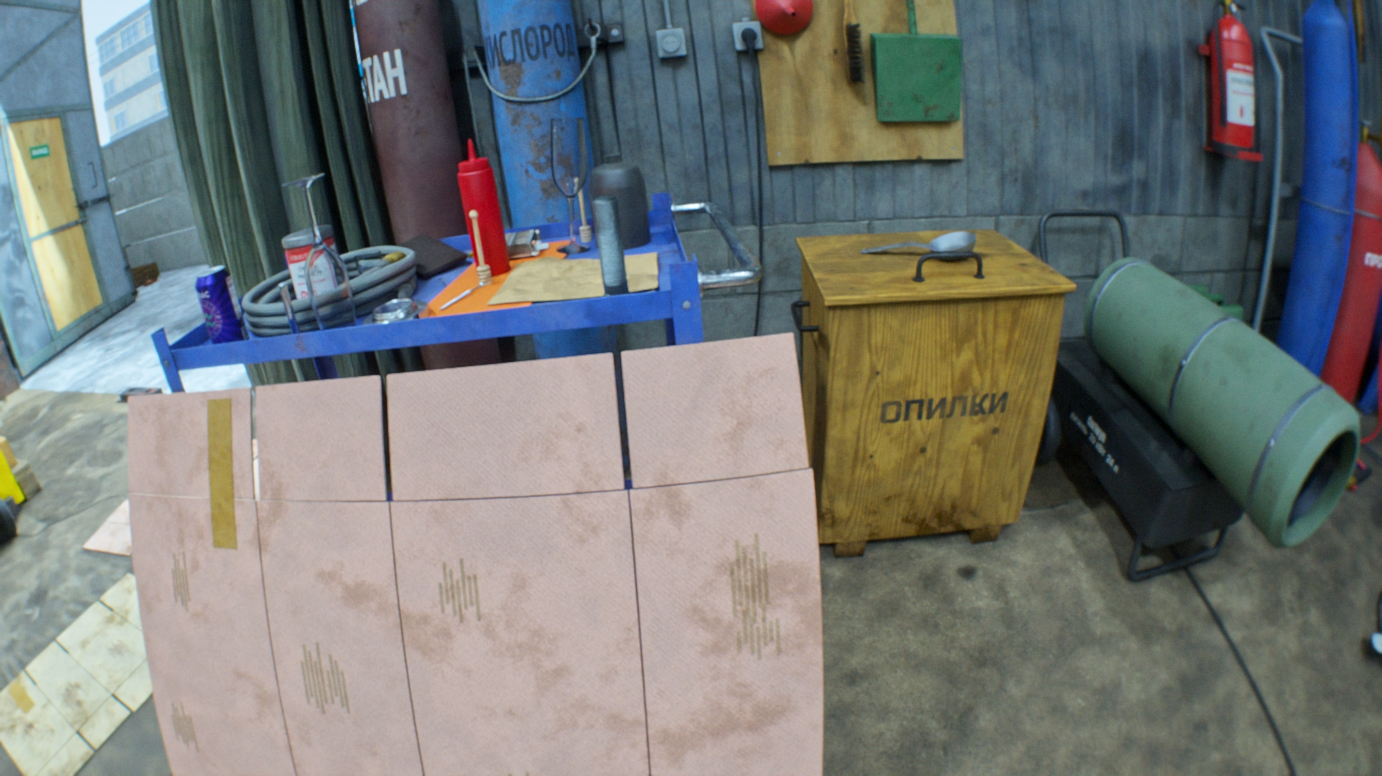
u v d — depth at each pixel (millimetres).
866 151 1443
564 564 652
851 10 1283
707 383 673
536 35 1240
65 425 2461
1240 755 376
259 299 934
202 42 1277
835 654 977
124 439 2234
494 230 907
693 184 1599
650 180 1619
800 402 654
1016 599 953
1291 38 803
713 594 624
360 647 659
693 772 579
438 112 1400
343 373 1634
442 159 1432
